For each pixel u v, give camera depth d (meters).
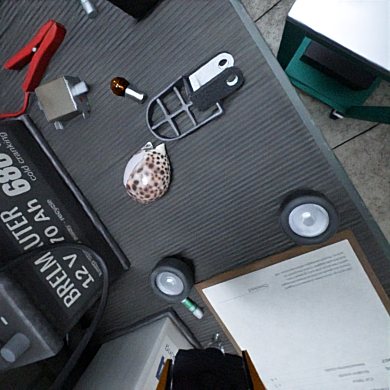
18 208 0.301
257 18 0.989
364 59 0.292
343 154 1.054
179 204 0.356
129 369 0.340
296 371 0.384
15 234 0.285
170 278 0.350
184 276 0.336
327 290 0.332
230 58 0.271
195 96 0.260
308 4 0.287
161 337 0.370
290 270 0.337
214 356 0.168
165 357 0.356
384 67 0.287
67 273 0.315
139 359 0.345
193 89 0.263
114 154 0.358
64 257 0.321
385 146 1.007
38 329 0.258
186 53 0.295
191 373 0.168
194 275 0.385
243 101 0.294
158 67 0.307
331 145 1.055
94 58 0.325
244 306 0.372
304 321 0.355
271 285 0.351
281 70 0.279
